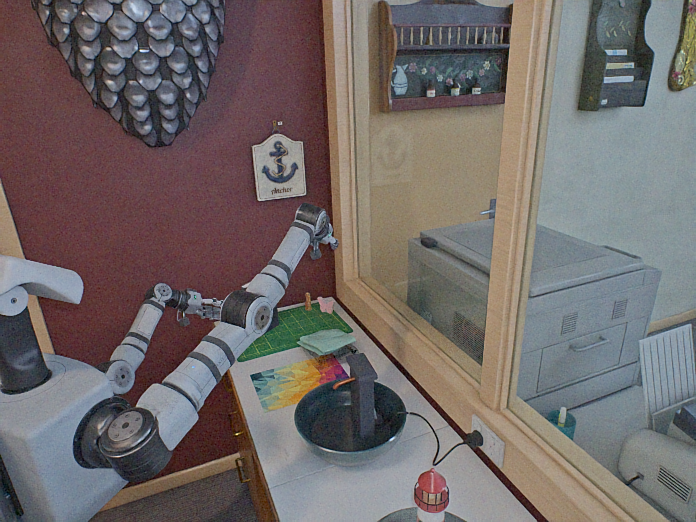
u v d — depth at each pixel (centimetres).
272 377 156.2
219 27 152.0
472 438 116.8
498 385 115.1
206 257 186.9
